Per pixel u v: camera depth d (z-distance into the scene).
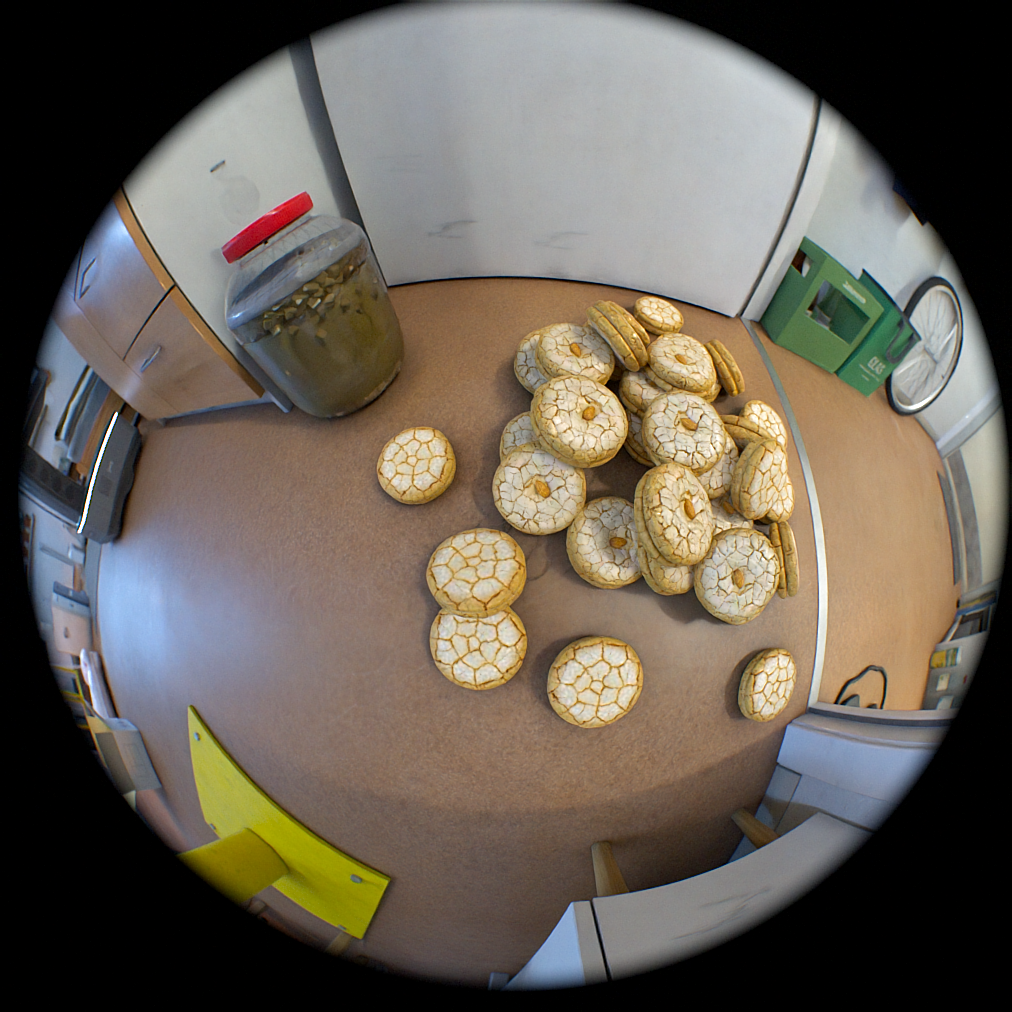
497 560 0.272
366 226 0.395
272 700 0.247
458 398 0.408
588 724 0.219
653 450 0.275
